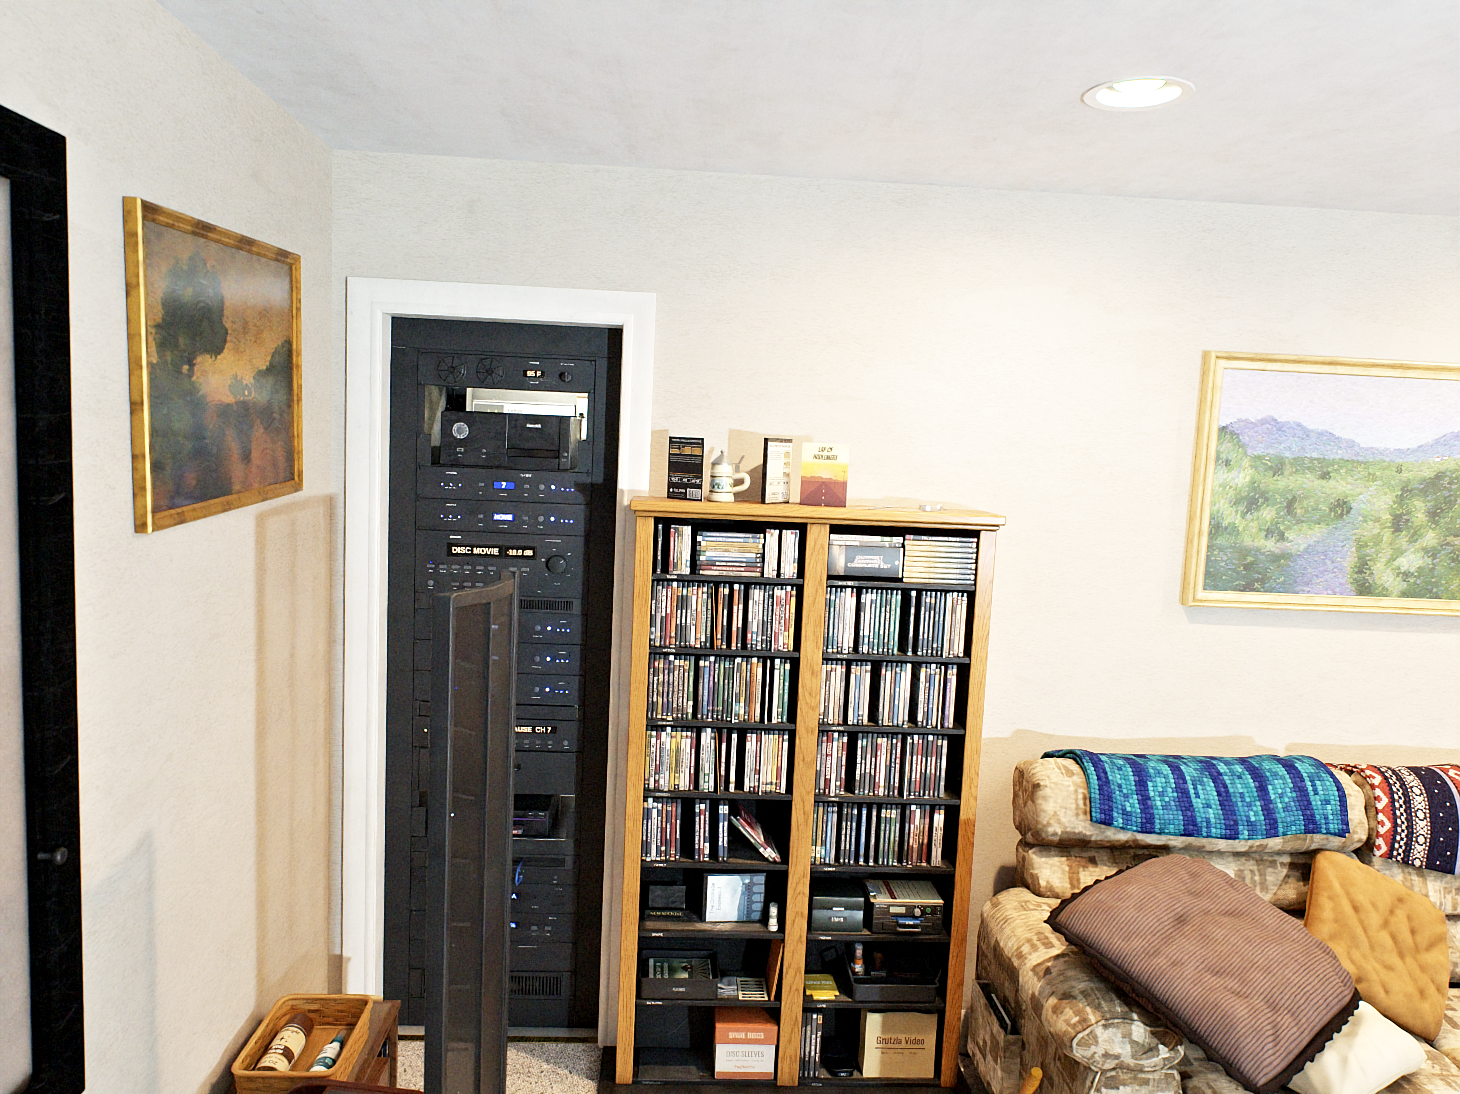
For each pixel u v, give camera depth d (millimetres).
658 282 2781
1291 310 2874
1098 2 1613
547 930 3042
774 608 2679
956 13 1678
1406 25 1645
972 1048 2724
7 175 1354
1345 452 2901
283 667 2503
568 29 1820
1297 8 1602
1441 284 2888
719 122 2318
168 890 1955
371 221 2727
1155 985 2061
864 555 2685
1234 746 3002
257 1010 2424
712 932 2772
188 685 2004
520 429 2895
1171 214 2830
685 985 2784
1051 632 2939
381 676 2890
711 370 2813
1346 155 2350
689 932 2767
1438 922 2538
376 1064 2480
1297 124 2150
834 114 2224
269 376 2300
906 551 2693
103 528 1680
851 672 2721
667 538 2821
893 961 2964
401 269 2744
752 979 2911
